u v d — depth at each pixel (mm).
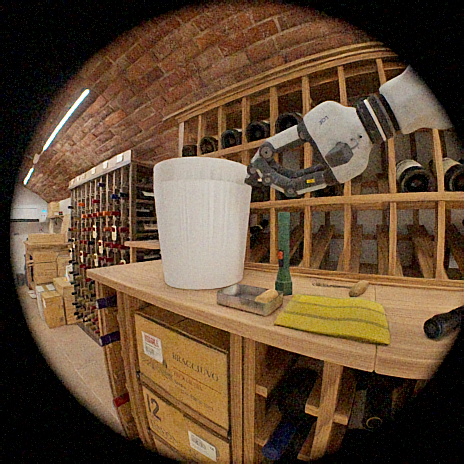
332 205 559
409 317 282
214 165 417
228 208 442
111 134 1296
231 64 740
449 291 377
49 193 2873
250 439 324
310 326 267
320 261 603
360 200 485
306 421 324
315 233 838
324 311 312
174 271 449
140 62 790
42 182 2515
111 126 1216
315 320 283
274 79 594
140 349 518
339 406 262
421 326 249
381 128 224
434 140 396
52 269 2160
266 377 336
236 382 336
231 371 341
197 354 396
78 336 1665
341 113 241
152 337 480
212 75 802
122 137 1301
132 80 885
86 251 1607
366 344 223
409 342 215
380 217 741
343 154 210
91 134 1328
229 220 447
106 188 1360
